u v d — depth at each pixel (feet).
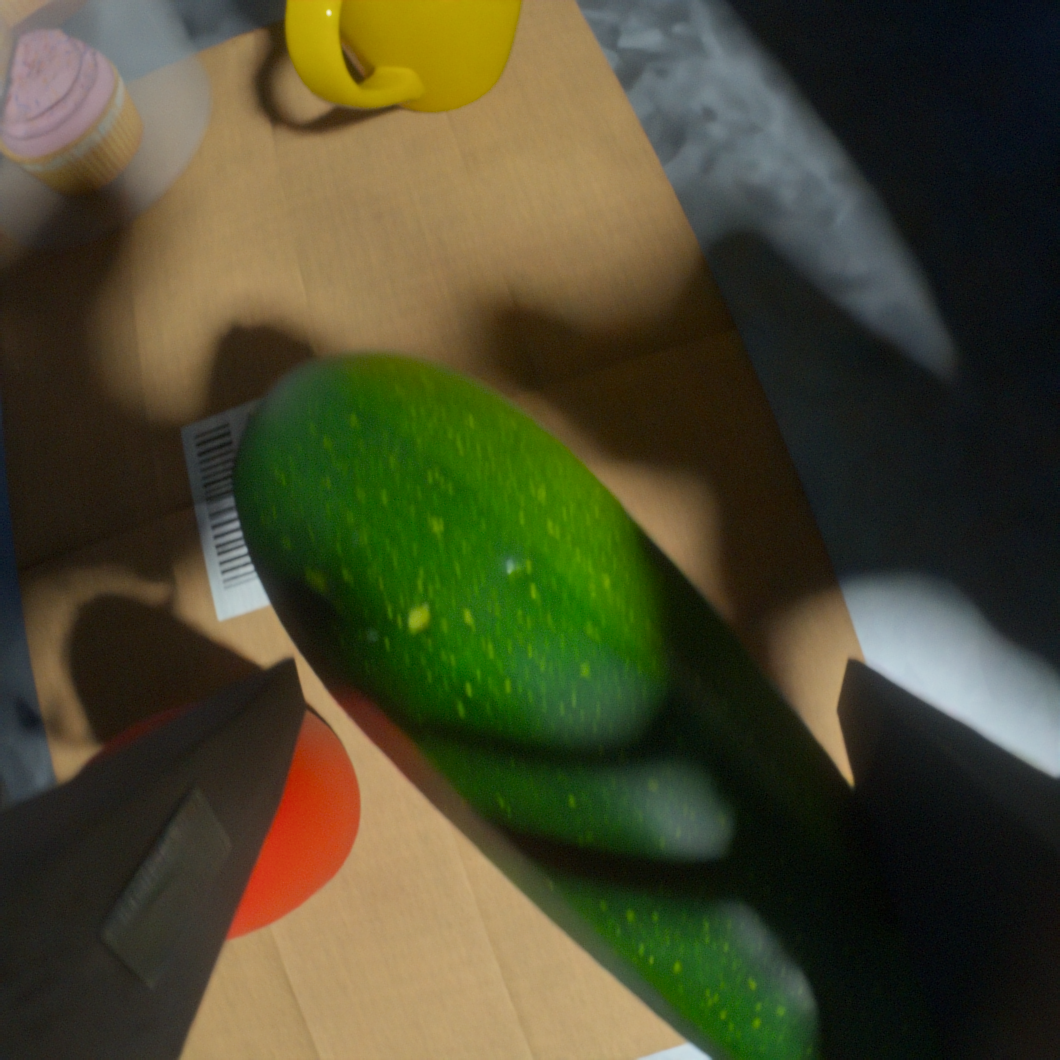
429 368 0.327
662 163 0.865
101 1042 0.179
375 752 0.731
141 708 0.752
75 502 0.806
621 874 0.247
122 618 0.774
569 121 0.868
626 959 0.254
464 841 0.708
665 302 0.810
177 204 0.882
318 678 0.315
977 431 0.776
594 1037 0.658
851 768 0.298
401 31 0.688
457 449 0.283
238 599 0.771
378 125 0.884
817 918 0.237
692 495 0.765
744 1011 0.236
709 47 0.903
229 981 0.686
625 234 0.830
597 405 0.790
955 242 0.825
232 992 0.684
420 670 0.263
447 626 0.259
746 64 0.894
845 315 0.812
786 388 0.798
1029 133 0.855
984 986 0.191
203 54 0.940
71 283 0.870
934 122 0.863
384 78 0.747
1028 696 0.714
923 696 0.267
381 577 0.266
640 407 0.787
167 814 0.222
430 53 0.732
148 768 0.222
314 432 0.293
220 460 0.804
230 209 0.873
